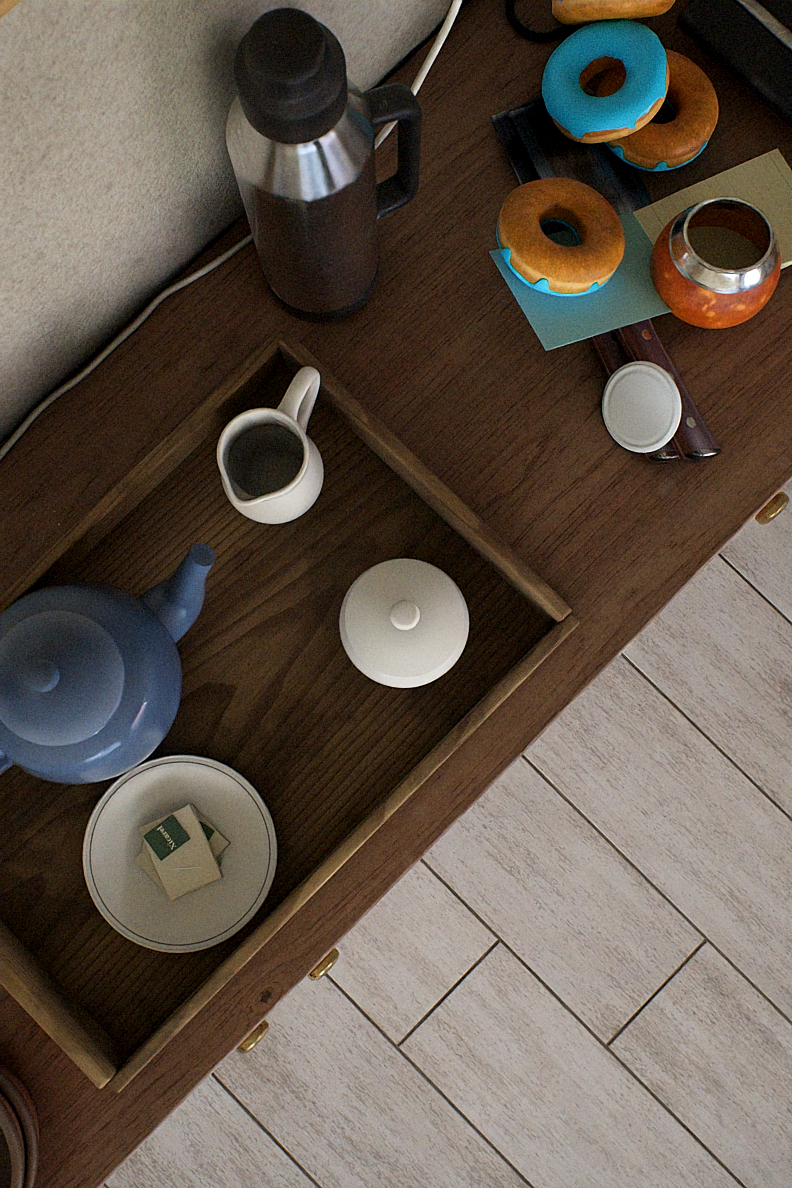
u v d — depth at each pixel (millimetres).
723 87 933
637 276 876
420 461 837
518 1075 1613
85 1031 814
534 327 839
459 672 872
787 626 1687
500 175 924
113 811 846
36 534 890
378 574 810
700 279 836
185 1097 843
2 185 662
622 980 1629
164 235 855
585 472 896
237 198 901
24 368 846
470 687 871
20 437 898
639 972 1630
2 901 852
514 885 1643
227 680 871
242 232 918
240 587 879
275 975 852
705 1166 1600
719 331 910
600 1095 1610
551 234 876
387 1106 1608
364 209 758
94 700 745
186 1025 848
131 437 899
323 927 856
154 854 840
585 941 1635
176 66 704
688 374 906
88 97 661
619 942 1635
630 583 886
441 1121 1606
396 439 838
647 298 870
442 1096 1611
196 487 888
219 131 802
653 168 902
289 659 873
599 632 882
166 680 785
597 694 1675
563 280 826
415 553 883
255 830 845
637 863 1647
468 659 873
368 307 911
